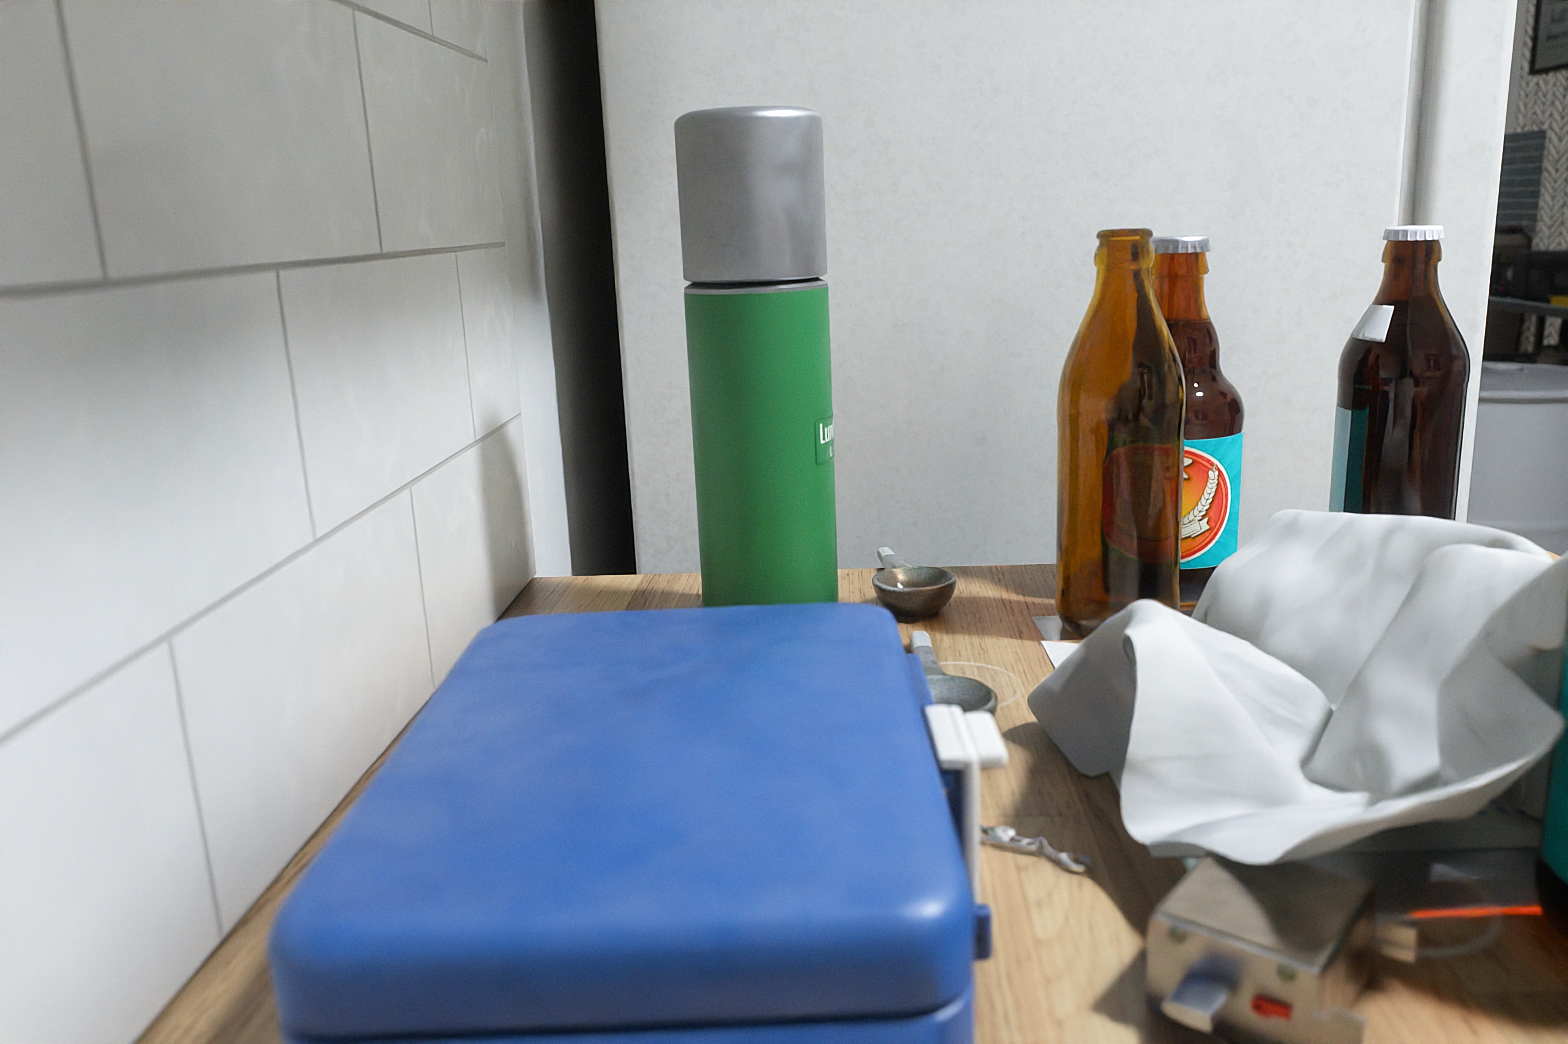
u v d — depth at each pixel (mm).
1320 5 753
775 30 769
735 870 264
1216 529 638
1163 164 780
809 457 604
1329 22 755
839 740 327
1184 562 639
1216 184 781
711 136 563
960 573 727
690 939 246
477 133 661
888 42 768
